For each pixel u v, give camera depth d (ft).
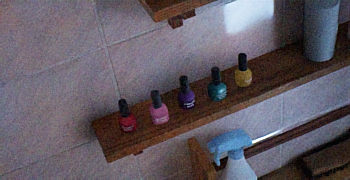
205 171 3.099
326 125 3.760
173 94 2.973
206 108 2.825
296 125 3.633
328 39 2.820
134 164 3.297
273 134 3.604
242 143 3.183
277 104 3.419
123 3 2.553
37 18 2.444
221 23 2.838
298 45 3.078
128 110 2.738
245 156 3.594
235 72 2.885
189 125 2.770
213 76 2.765
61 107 2.817
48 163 3.038
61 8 2.455
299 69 2.910
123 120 2.758
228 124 3.371
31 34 2.484
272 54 3.064
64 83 2.726
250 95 2.831
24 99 2.702
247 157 3.609
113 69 2.781
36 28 2.474
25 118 2.779
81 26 2.551
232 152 3.230
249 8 2.841
